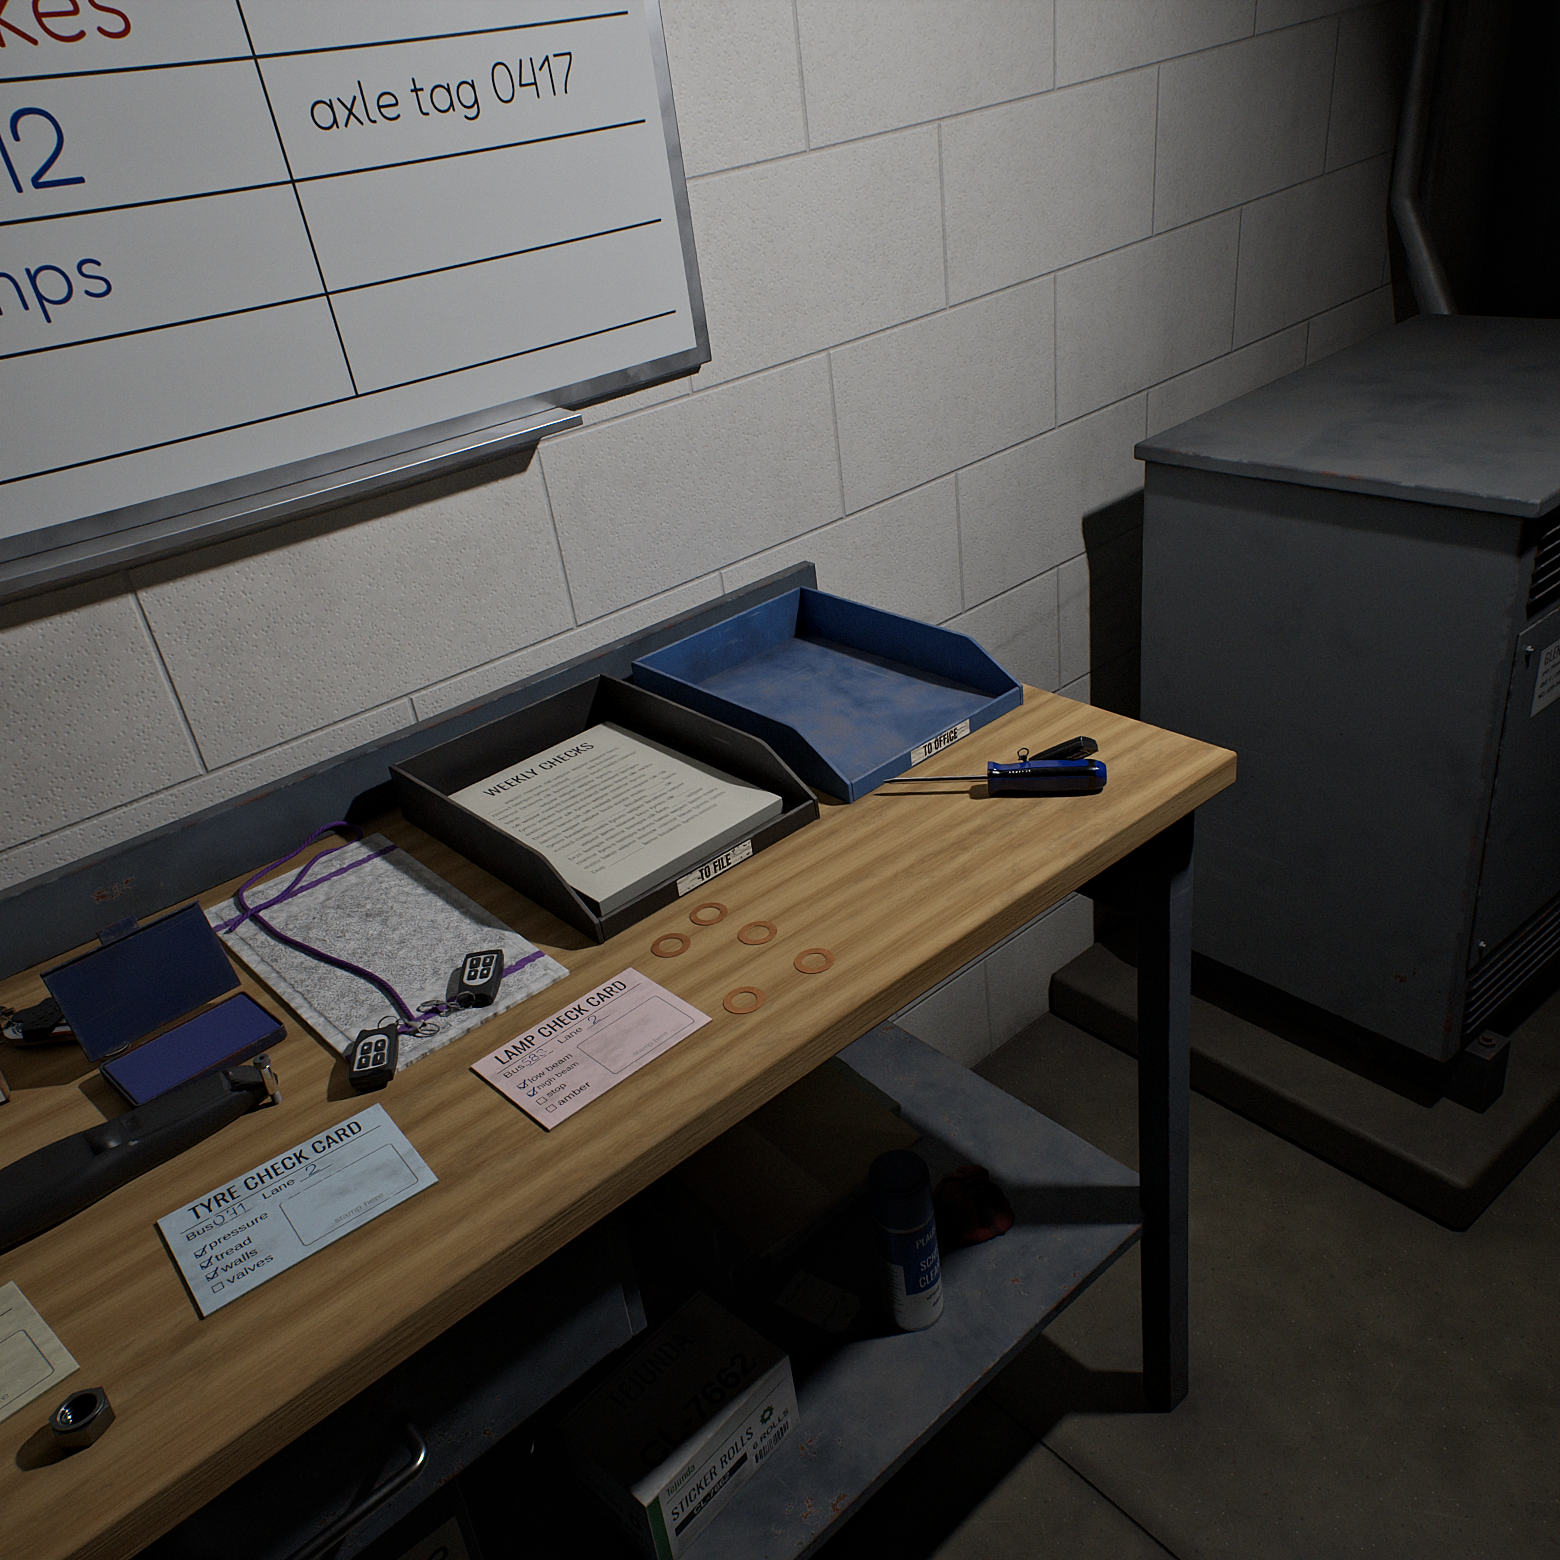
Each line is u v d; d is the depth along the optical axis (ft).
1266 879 6.758
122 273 3.725
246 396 4.001
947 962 3.687
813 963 3.650
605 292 4.631
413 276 4.205
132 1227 3.137
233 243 3.869
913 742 4.618
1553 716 5.930
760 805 4.268
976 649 4.834
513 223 4.358
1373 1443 5.640
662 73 4.543
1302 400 6.464
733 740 4.450
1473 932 6.147
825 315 5.343
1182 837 4.492
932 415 5.884
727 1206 5.106
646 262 4.699
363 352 4.174
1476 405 6.073
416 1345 2.873
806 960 3.665
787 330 5.245
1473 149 7.995
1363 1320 6.101
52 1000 3.813
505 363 4.474
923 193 5.482
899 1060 6.219
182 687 4.191
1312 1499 5.475
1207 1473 5.592
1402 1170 6.507
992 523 6.352
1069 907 7.802
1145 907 4.662
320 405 4.139
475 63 4.150
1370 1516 5.406
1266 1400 5.827
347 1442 2.965
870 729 4.735
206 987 3.746
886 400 5.685
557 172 4.404
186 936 3.724
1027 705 4.783
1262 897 6.824
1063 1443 5.748
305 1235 3.034
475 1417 3.188
